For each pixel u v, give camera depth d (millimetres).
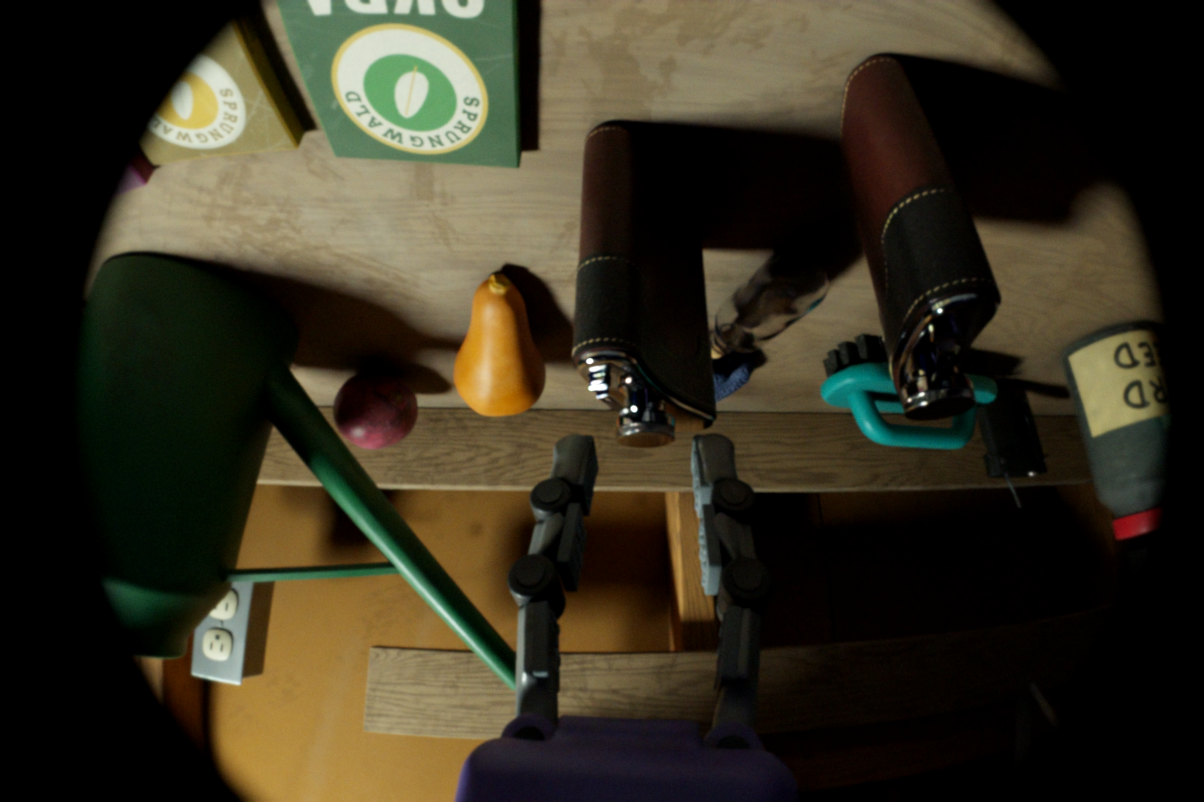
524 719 97
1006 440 422
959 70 164
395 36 146
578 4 150
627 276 169
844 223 254
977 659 456
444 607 308
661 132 202
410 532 320
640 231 189
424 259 283
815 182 227
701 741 85
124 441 228
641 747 84
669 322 207
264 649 440
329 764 482
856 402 375
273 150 187
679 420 217
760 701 438
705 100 186
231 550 286
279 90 168
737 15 153
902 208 142
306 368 427
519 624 119
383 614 547
